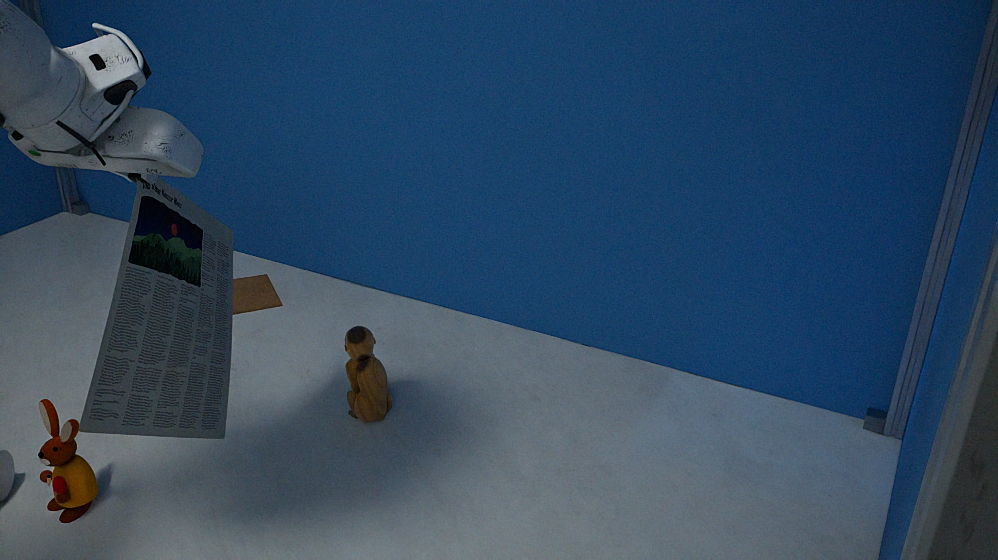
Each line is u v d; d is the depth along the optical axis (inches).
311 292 71.87
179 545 46.37
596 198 60.08
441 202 66.15
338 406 57.77
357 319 68.04
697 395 59.62
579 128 58.63
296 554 45.94
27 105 32.37
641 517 48.88
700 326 60.25
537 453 53.76
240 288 71.89
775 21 50.44
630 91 56.02
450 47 60.69
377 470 52.07
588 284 63.04
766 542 47.32
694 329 60.55
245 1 67.22
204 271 47.08
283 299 70.72
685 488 51.11
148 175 40.26
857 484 51.69
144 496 49.71
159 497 49.65
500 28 58.43
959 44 46.70
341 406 57.77
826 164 52.24
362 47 63.99
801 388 58.60
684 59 53.66
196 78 72.62
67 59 33.49
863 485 51.62
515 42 58.33
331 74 66.20
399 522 48.20
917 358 53.05
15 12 30.68
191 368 46.16
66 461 46.94
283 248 75.67
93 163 38.46
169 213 43.13
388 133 65.91
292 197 72.89
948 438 4.61
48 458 46.24
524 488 50.87
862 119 50.35
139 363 42.23
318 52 65.96
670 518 48.85
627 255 60.69
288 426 55.74
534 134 60.34
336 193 70.53
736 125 53.78
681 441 55.07
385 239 70.06
